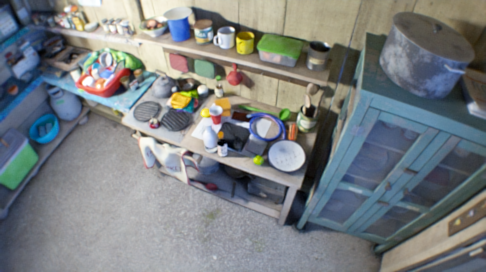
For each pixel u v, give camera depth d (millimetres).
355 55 1218
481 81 835
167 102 1703
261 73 1539
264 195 1964
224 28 1341
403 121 851
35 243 1847
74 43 2148
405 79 791
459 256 954
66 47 2114
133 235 1969
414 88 784
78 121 2721
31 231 1916
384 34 1068
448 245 1002
